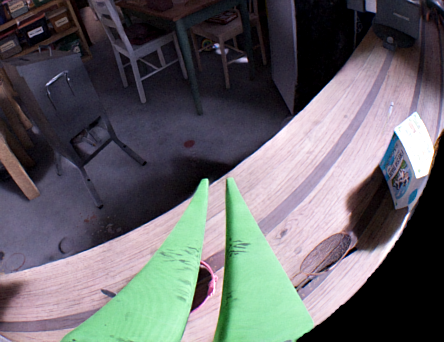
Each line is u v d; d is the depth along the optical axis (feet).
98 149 4.402
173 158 4.793
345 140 0.742
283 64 4.563
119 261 0.706
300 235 0.535
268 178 0.802
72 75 3.910
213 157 4.446
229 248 0.206
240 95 5.715
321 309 0.195
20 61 3.709
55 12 10.341
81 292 0.605
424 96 0.510
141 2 6.134
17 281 0.660
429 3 0.806
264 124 4.628
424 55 0.666
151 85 7.528
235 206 0.284
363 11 1.256
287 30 3.918
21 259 3.383
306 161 0.777
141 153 5.215
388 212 0.326
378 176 0.496
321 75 3.893
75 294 0.599
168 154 4.935
